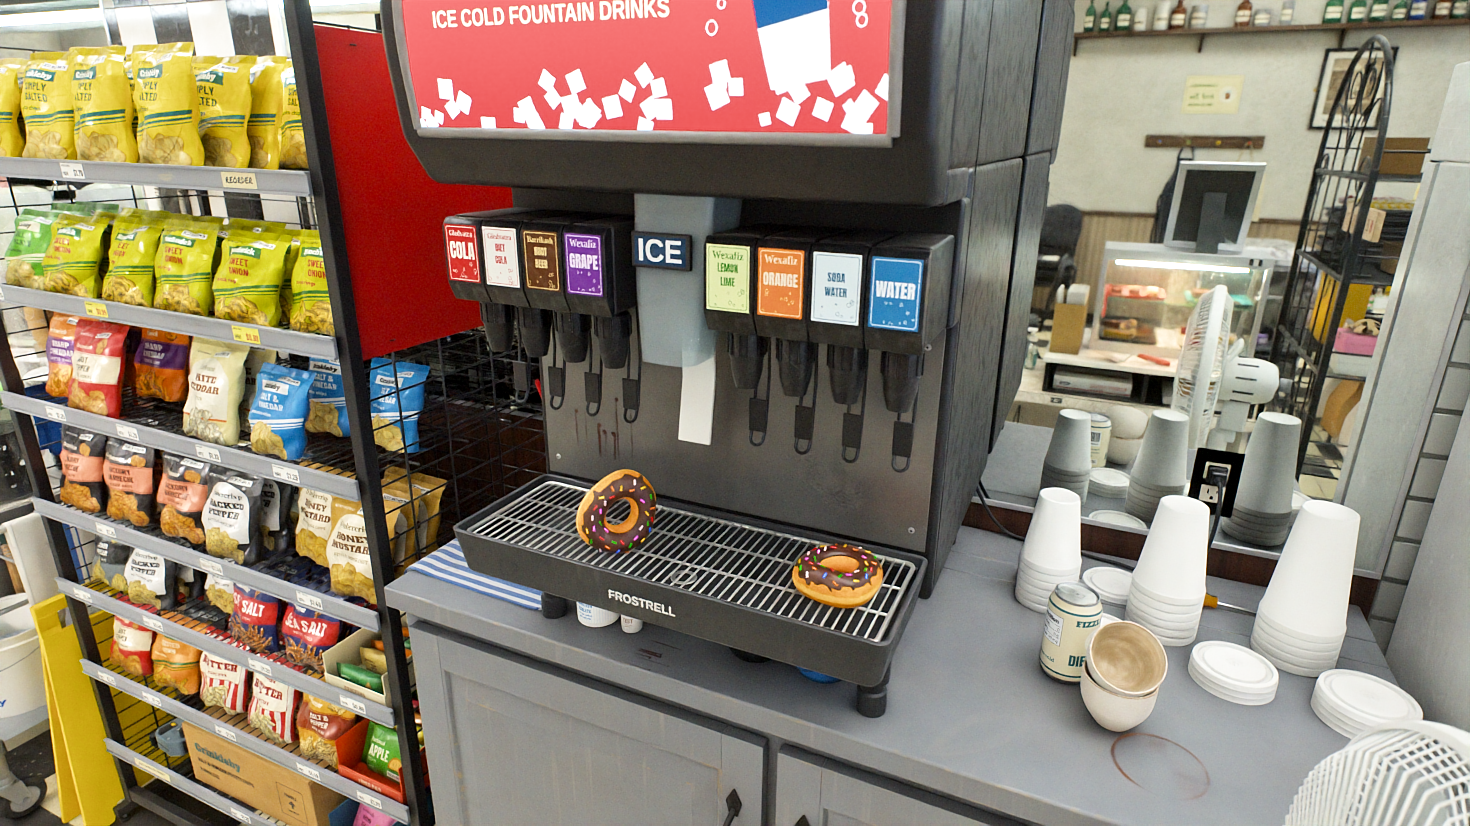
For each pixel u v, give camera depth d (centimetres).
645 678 105.9
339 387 148.7
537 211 98.9
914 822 95.6
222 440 144.2
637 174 78.1
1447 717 99.4
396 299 129.0
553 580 97.3
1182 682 104.9
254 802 177.1
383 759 155.8
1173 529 108.9
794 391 84.4
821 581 85.7
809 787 100.9
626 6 70.0
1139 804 85.7
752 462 103.2
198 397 144.3
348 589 141.5
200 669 181.4
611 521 114.1
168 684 181.2
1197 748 93.6
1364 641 114.1
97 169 130.7
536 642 112.9
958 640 112.9
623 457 111.8
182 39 195.3
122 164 127.2
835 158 68.2
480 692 124.2
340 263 116.5
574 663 110.9
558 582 97.0
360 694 144.9
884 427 94.1
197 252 137.0
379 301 126.0
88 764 195.8
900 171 66.8
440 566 129.5
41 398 174.3
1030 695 102.0
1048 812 86.3
